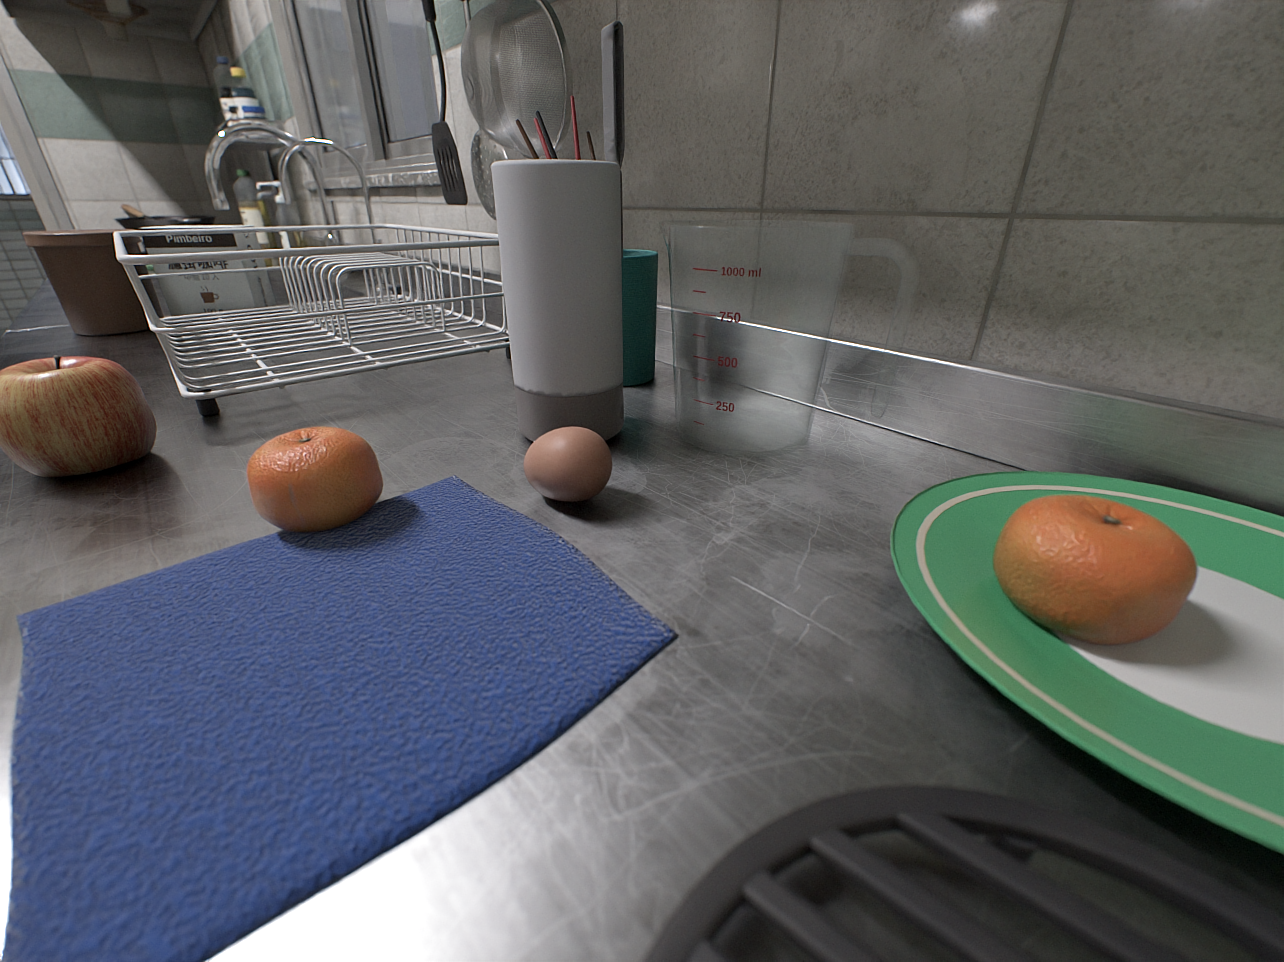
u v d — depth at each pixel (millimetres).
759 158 475
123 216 2177
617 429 409
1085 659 209
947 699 199
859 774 173
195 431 426
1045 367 363
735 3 451
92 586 256
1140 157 302
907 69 373
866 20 383
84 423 338
